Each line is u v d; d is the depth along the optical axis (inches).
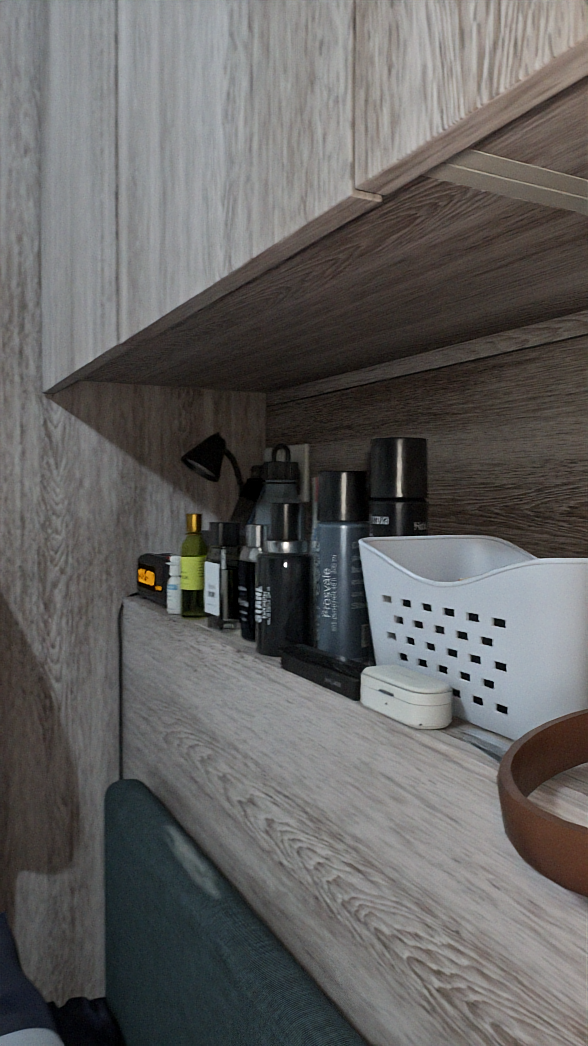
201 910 27.78
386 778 21.09
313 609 29.56
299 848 25.73
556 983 15.71
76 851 44.89
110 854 38.29
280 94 16.37
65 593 44.08
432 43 11.78
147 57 24.71
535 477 28.66
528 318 27.92
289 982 23.41
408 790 20.18
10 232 42.06
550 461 28.00
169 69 22.80
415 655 22.16
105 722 45.40
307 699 25.09
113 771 45.72
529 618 18.02
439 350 33.65
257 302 25.72
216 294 20.99
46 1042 26.83
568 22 9.42
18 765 43.24
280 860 27.03
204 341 32.43
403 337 31.43
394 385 36.63
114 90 28.37
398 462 26.15
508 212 17.38
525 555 25.35
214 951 25.92
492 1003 17.42
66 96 36.02
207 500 47.81
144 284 25.34
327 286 23.68
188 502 47.25
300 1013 22.03
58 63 37.60
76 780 44.74
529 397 28.88
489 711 19.65
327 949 24.14
